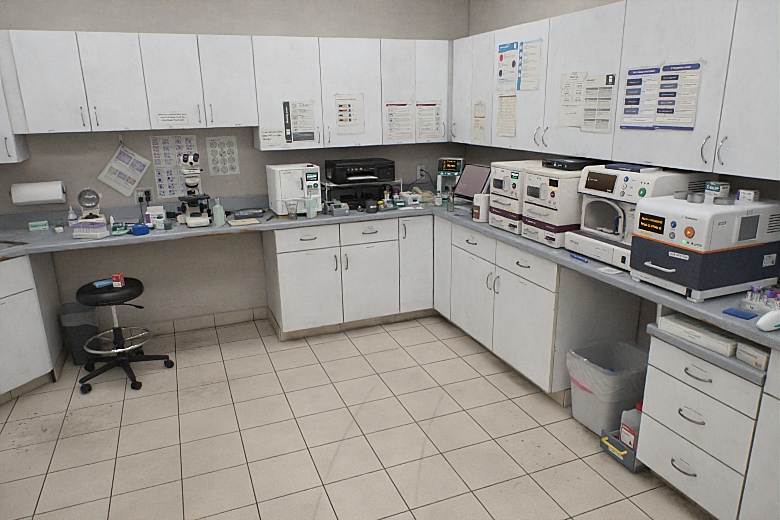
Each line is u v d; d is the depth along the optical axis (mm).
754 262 2144
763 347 1918
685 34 2290
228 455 2719
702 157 2259
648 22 2453
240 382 3434
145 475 2583
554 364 2977
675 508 2310
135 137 3771
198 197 3597
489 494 2414
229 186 4085
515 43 3377
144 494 2457
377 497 2409
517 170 3112
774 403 1833
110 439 2870
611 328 3068
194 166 3520
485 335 3589
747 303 2012
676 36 2330
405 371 3533
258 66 3644
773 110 1996
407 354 3771
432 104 4169
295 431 2908
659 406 2295
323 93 3847
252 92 3672
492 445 2757
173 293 4133
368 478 2533
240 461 2672
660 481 2475
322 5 4002
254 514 2324
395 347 3883
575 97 2941
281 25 3934
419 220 4062
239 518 2303
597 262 2639
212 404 3188
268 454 2721
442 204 4209
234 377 3499
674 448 2248
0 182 3550
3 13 3335
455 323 3976
